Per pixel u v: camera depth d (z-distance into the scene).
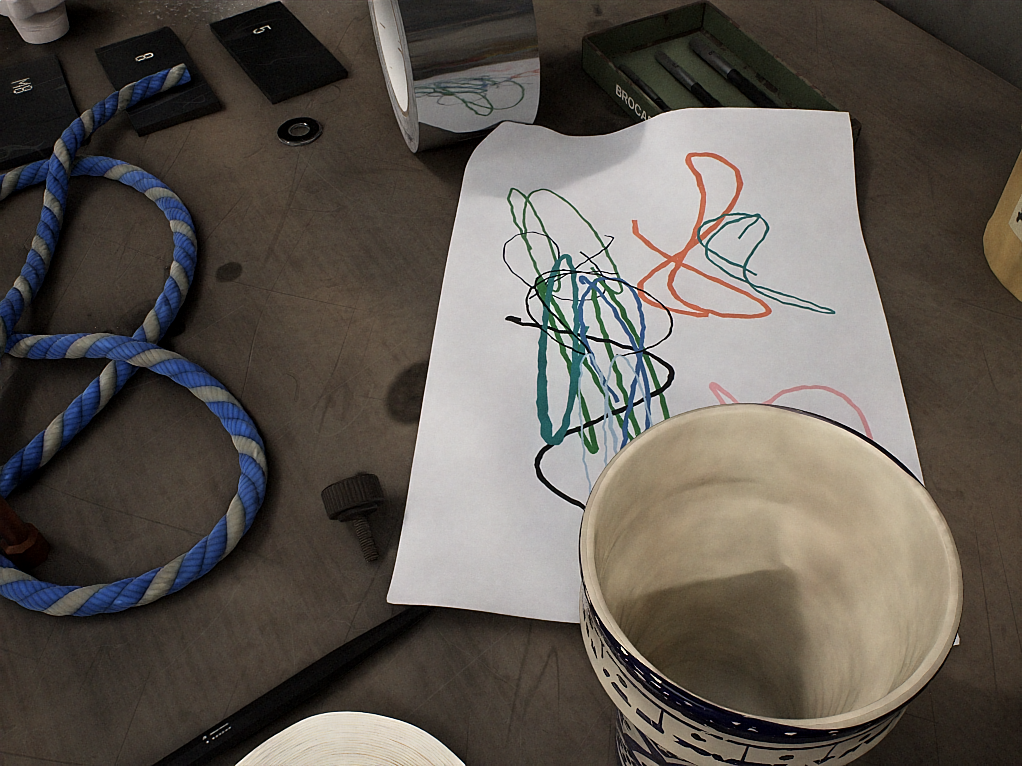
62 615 0.369
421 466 0.412
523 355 0.450
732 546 0.291
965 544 0.383
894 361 0.442
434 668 0.356
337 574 0.382
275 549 0.390
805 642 0.295
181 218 0.503
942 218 0.504
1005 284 0.470
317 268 0.492
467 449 0.417
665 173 0.513
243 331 0.466
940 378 0.437
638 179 0.520
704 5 0.607
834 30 0.621
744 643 0.322
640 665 0.213
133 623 0.370
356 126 0.568
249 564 0.386
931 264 0.483
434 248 0.500
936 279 0.476
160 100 0.580
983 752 0.331
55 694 0.353
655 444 0.255
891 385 0.433
